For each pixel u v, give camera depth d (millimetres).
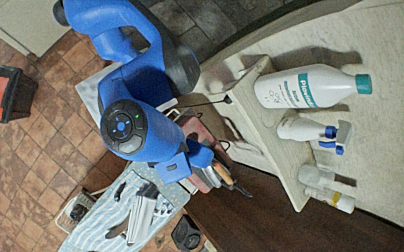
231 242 856
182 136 333
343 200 422
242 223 898
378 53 145
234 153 1254
